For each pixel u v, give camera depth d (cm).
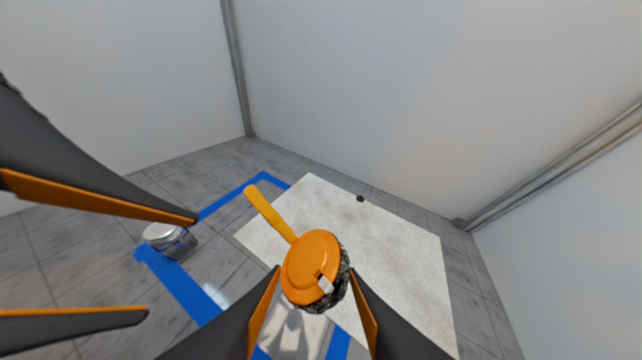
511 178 37.8
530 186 34.8
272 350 22.3
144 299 24.3
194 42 46.4
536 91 28.7
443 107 37.1
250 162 60.5
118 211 5.4
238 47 56.0
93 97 34.4
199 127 58.2
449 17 29.2
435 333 26.6
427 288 32.6
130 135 42.5
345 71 43.5
